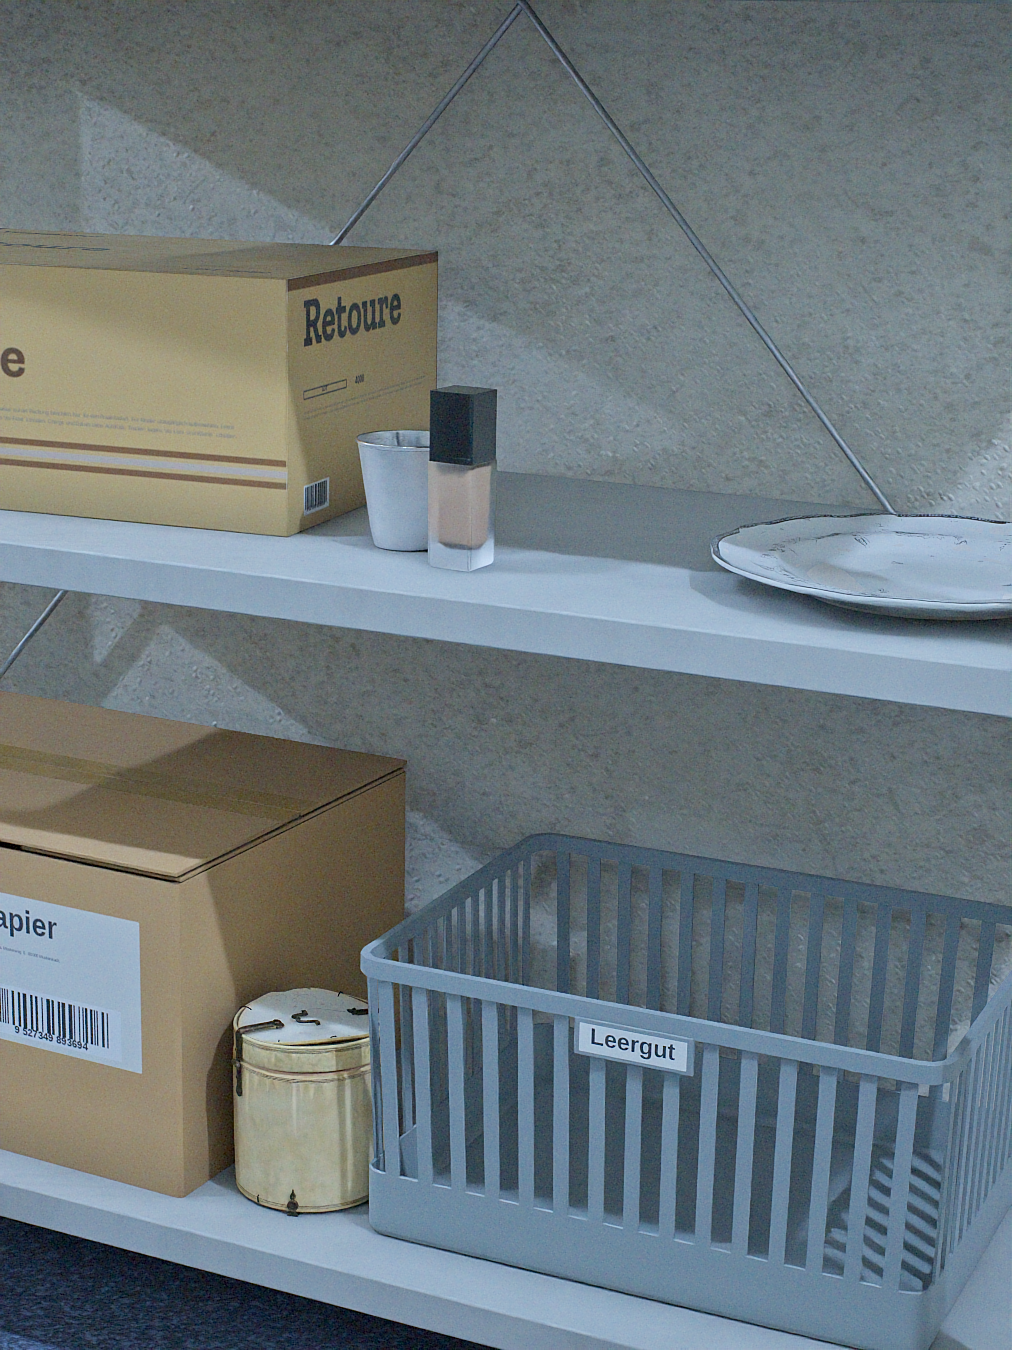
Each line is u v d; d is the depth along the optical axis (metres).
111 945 1.676
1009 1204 1.693
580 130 1.817
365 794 1.850
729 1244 1.641
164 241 1.844
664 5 1.768
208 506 1.638
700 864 1.806
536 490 1.809
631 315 1.832
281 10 1.903
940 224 1.716
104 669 2.117
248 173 1.948
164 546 1.586
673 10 1.766
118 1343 1.777
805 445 1.795
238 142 1.946
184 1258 1.659
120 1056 1.693
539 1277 1.598
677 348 1.822
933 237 1.720
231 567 1.528
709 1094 1.514
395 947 1.647
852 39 1.714
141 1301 1.837
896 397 1.757
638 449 1.854
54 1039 1.719
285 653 2.033
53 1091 1.730
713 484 1.833
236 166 1.951
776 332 1.786
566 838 1.848
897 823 1.829
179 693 2.088
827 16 1.718
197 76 1.949
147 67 1.967
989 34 1.673
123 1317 1.813
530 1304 1.564
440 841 2.007
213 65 1.940
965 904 1.726
